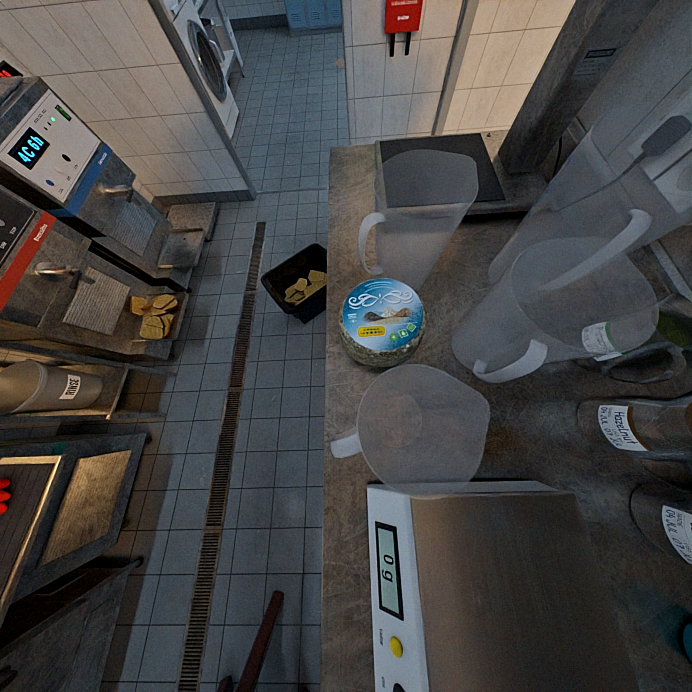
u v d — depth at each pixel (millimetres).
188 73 1198
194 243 1420
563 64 385
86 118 1357
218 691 870
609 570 312
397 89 1281
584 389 398
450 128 1470
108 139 1463
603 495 342
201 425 1276
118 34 1063
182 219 1773
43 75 1182
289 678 906
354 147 675
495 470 361
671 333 336
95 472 938
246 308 1531
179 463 1211
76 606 778
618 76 430
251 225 1814
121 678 931
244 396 1322
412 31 1085
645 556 315
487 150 585
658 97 376
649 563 312
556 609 246
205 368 1397
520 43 1133
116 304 1126
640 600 300
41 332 860
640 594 302
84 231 993
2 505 631
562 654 234
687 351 289
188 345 1460
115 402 1035
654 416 286
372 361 367
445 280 493
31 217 788
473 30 1088
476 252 515
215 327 1497
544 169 586
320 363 1370
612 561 315
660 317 340
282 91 2530
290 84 2576
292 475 1163
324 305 1433
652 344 307
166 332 1175
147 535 1103
